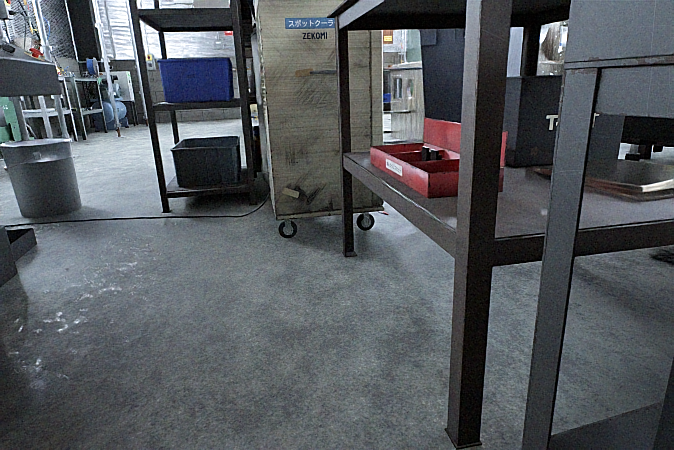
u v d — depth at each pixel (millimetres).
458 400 726
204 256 1657
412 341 1063
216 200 2480
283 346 1064
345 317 1184
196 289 1386
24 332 1175
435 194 883
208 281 1440
